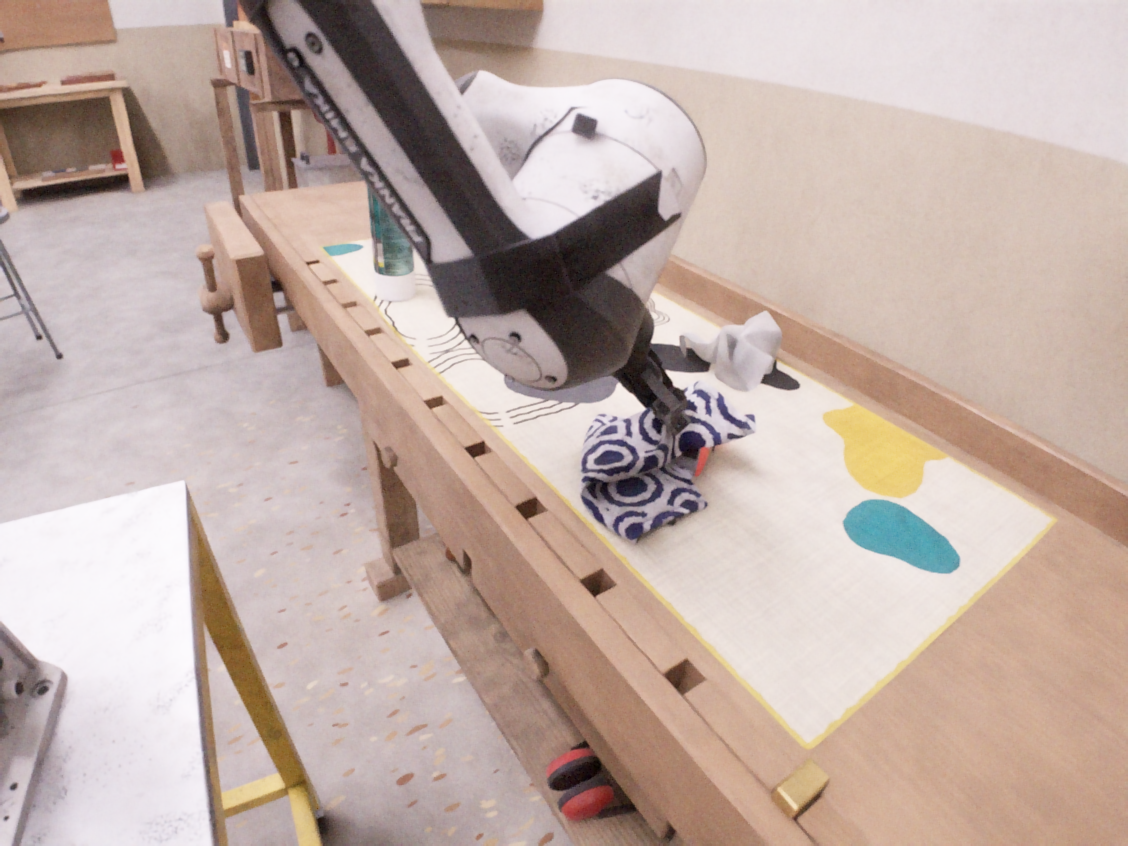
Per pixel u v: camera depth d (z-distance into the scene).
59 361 2.389
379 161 0.247
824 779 0.359
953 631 0.477
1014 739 0.397
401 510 1.416
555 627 0.513
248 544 1.653
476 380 0.754
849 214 0.900
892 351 0.907
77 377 2.295
